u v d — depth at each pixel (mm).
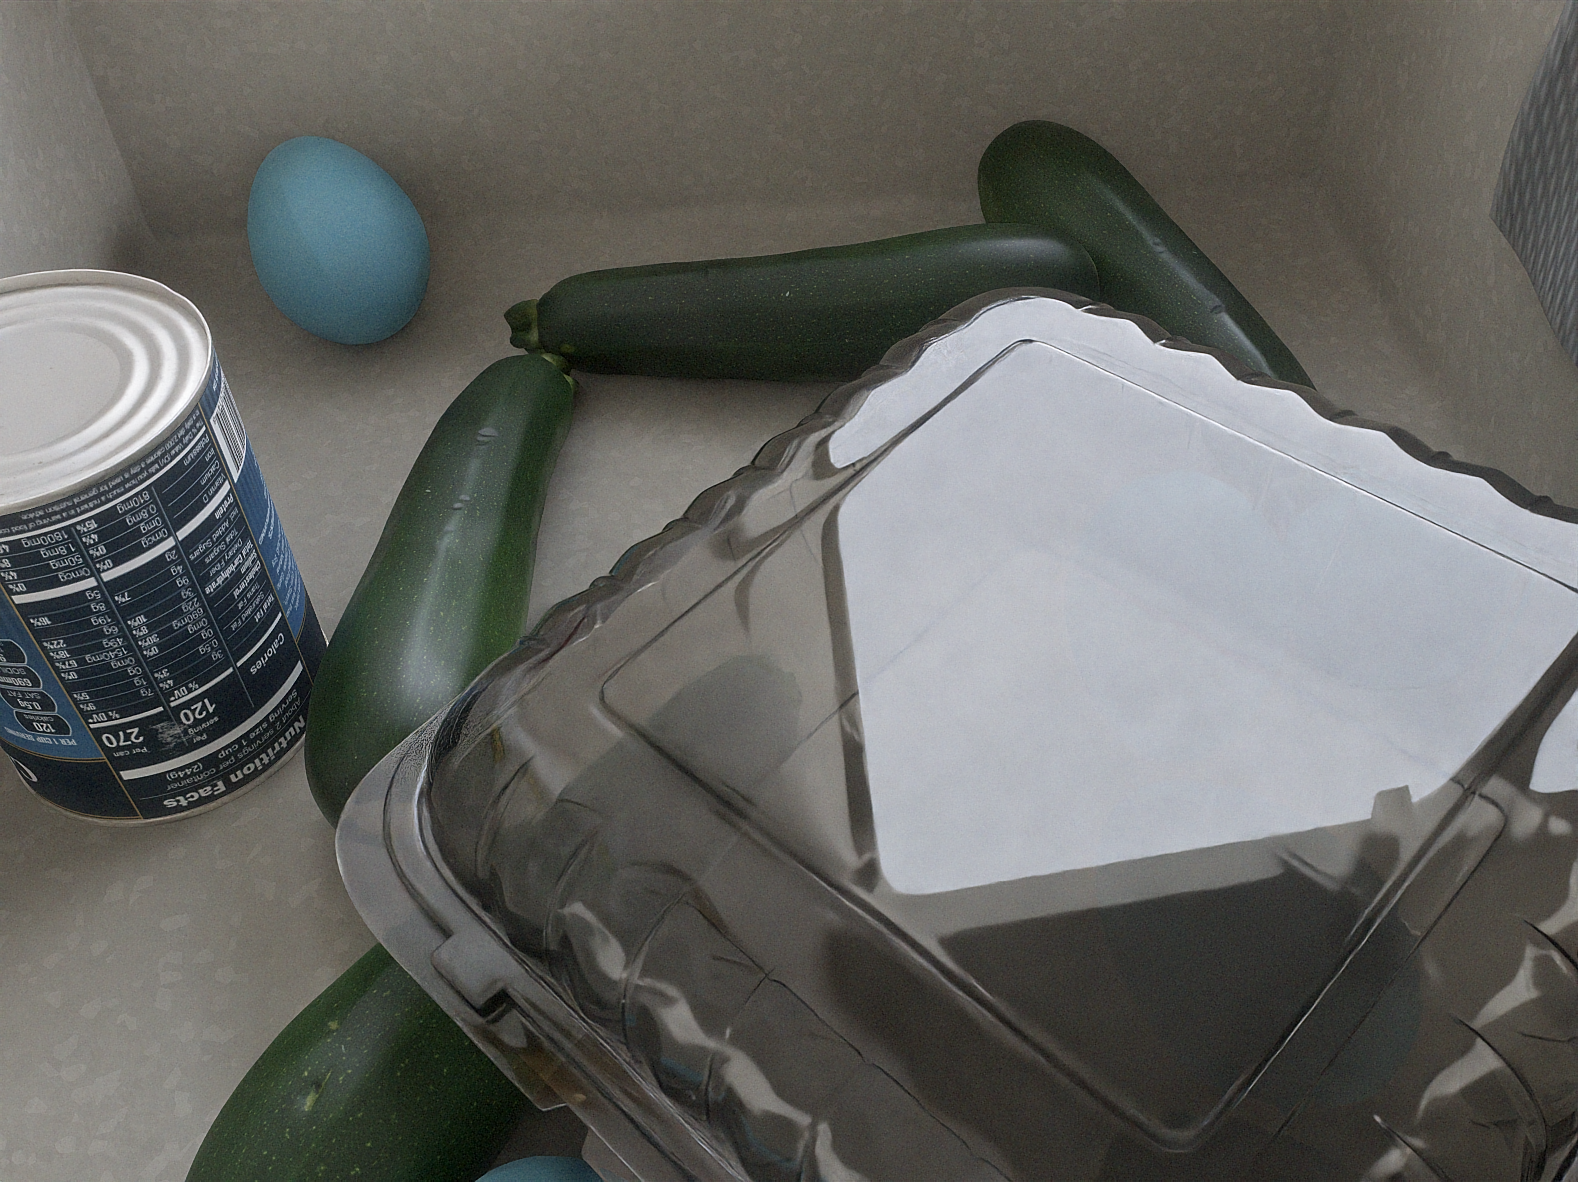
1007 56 533
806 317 465
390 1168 272
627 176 559
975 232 466
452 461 409
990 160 523
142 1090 328
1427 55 479
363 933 355
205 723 362
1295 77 547
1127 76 542
